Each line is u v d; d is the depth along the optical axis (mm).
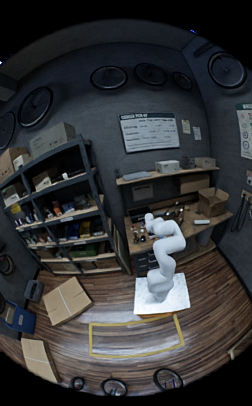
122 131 1103
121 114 993
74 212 1135
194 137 1163
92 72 569
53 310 979
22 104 560
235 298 554
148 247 1063
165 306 560
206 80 436
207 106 814
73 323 886
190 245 1602
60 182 901
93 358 362
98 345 585
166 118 1031
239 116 403
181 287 658
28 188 879
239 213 940
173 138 1170
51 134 730
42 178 913
